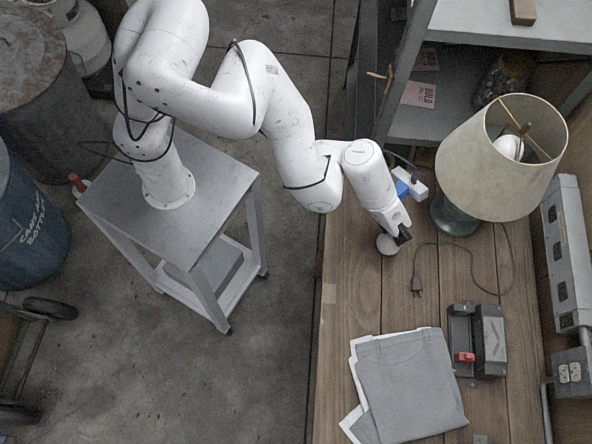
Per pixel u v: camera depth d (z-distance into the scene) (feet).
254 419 6.061
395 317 3.699
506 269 3.878
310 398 6.178
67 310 5.979
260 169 7.389
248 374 6.260
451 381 3.464
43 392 6.089
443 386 3.420
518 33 2.920
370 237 3.938
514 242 3.968
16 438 5.550
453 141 3.197
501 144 3.047
